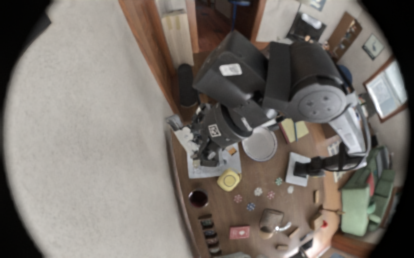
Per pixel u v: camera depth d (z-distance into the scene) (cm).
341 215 82.1
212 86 10.8
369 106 106.7
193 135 31.8
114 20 17.7
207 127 18.8
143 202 24.8
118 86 24.4
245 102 12.4
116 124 22.5
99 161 15.1
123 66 26.7
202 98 150.9
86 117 13.5
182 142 30.8
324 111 7.2
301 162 49.0
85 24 8.4
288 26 131.6
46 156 5.2
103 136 17.5
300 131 55.7
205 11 285.6
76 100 11.1
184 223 48.7
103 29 14.5
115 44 21.2
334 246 55.4
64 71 7.7
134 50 33.9
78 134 11.4
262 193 47.6
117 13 17.9
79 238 5.2
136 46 35.6
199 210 46.4
